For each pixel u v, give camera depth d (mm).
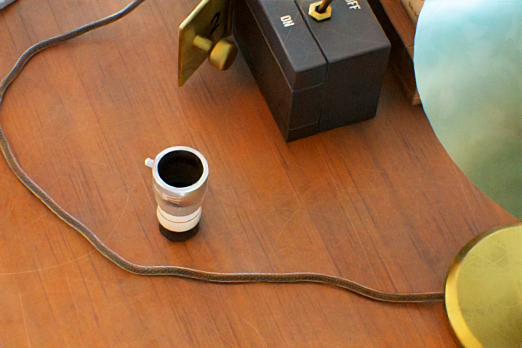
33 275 1105
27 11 1241
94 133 1177
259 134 1185
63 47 1222
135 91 1202
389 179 1168
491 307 1087
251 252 1126
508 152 819
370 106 1184
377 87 1165
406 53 1186
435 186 1167
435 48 865
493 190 821
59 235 1125
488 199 1163
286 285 1112
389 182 1167
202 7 1151
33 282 1102
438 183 1169
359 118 1192
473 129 831
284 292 1109
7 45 1220
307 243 1133
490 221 1152
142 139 1177
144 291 1103
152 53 1224
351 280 1117
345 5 1143
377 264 1126
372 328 1096
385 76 1224
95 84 1204
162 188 1068
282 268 1120
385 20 1208
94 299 1097
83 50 1222
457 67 848
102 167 1160
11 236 1122
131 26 1238
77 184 1151
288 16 1134
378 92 1171
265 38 1154
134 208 1142
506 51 831
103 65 1214
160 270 1107
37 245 1119
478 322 1080
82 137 1175
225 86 1209
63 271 1108
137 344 1079
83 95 1197
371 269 1123
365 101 1175
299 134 1178
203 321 1092
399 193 1162
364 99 1172
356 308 1104
